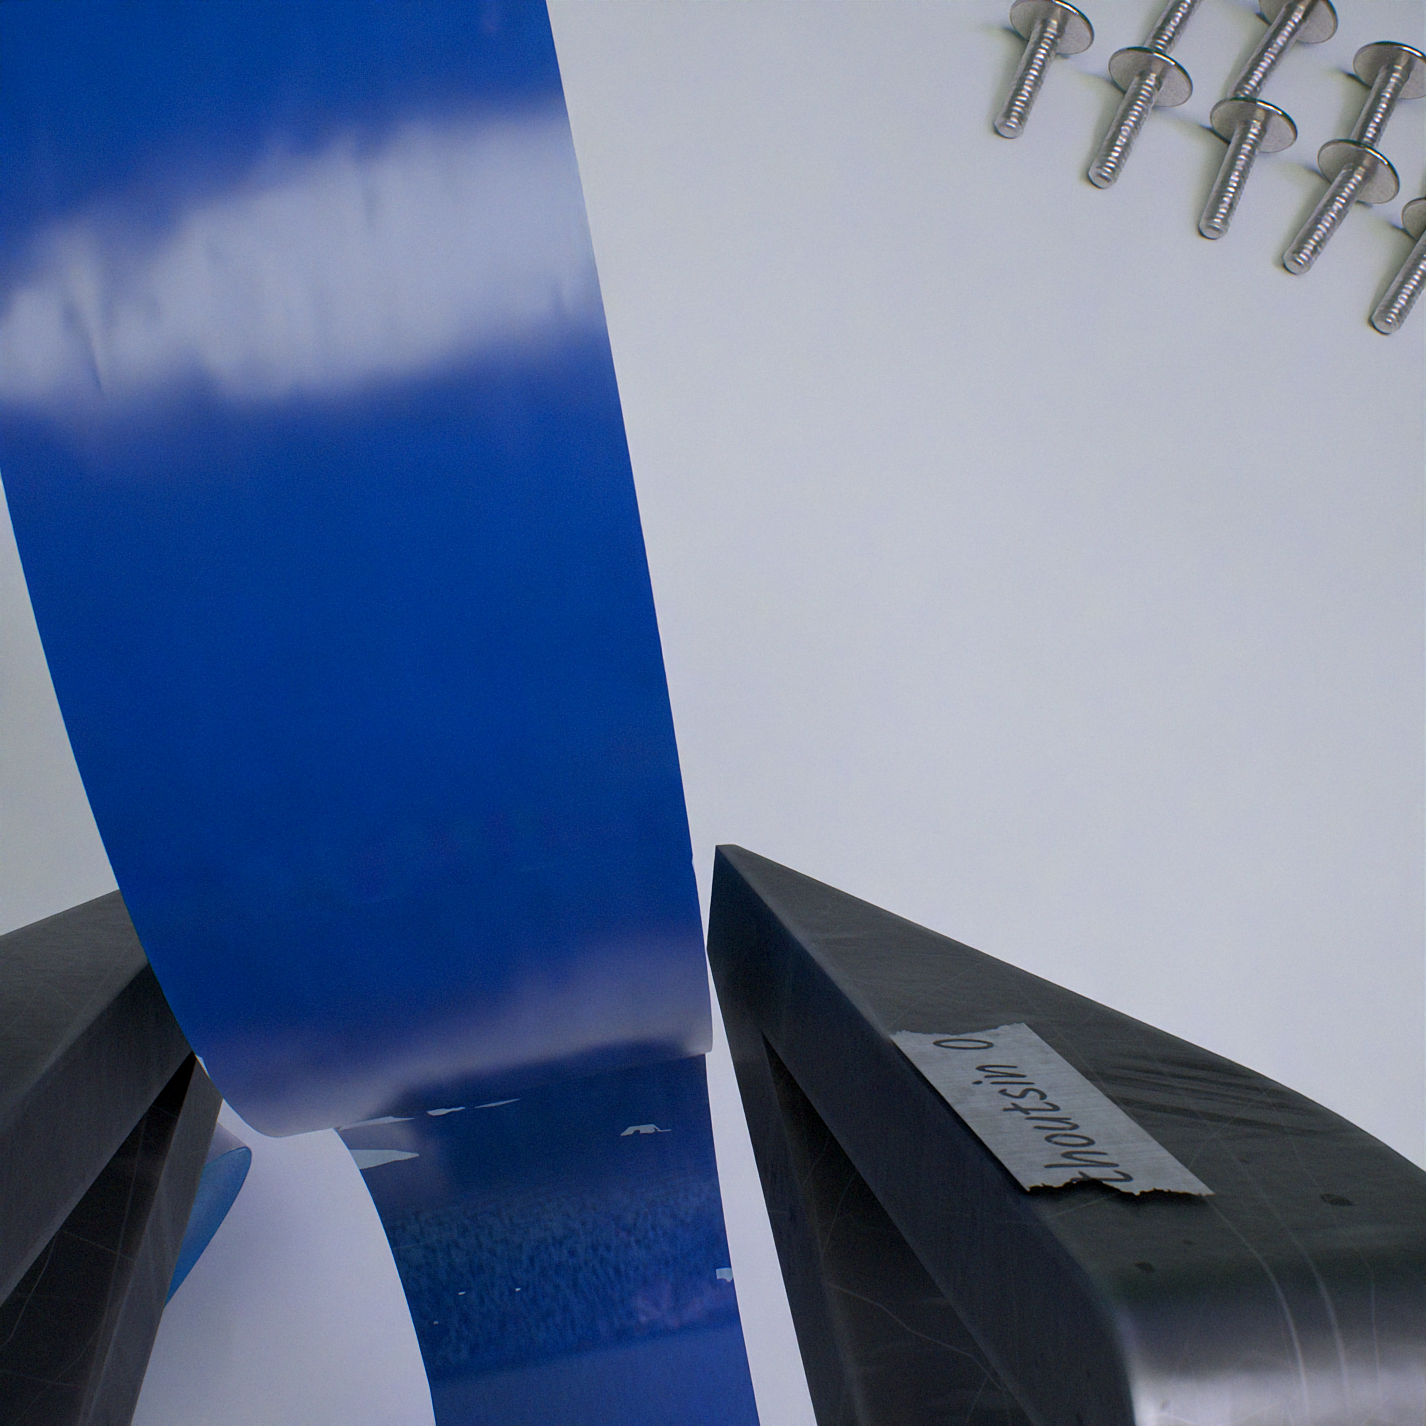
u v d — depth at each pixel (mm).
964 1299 90
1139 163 399
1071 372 377
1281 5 411
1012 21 399
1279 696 360
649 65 385
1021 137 396
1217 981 337
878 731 342
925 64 398
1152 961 336
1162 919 339
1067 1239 78
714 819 330
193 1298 288
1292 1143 88
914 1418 110
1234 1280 75
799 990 120
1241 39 417
